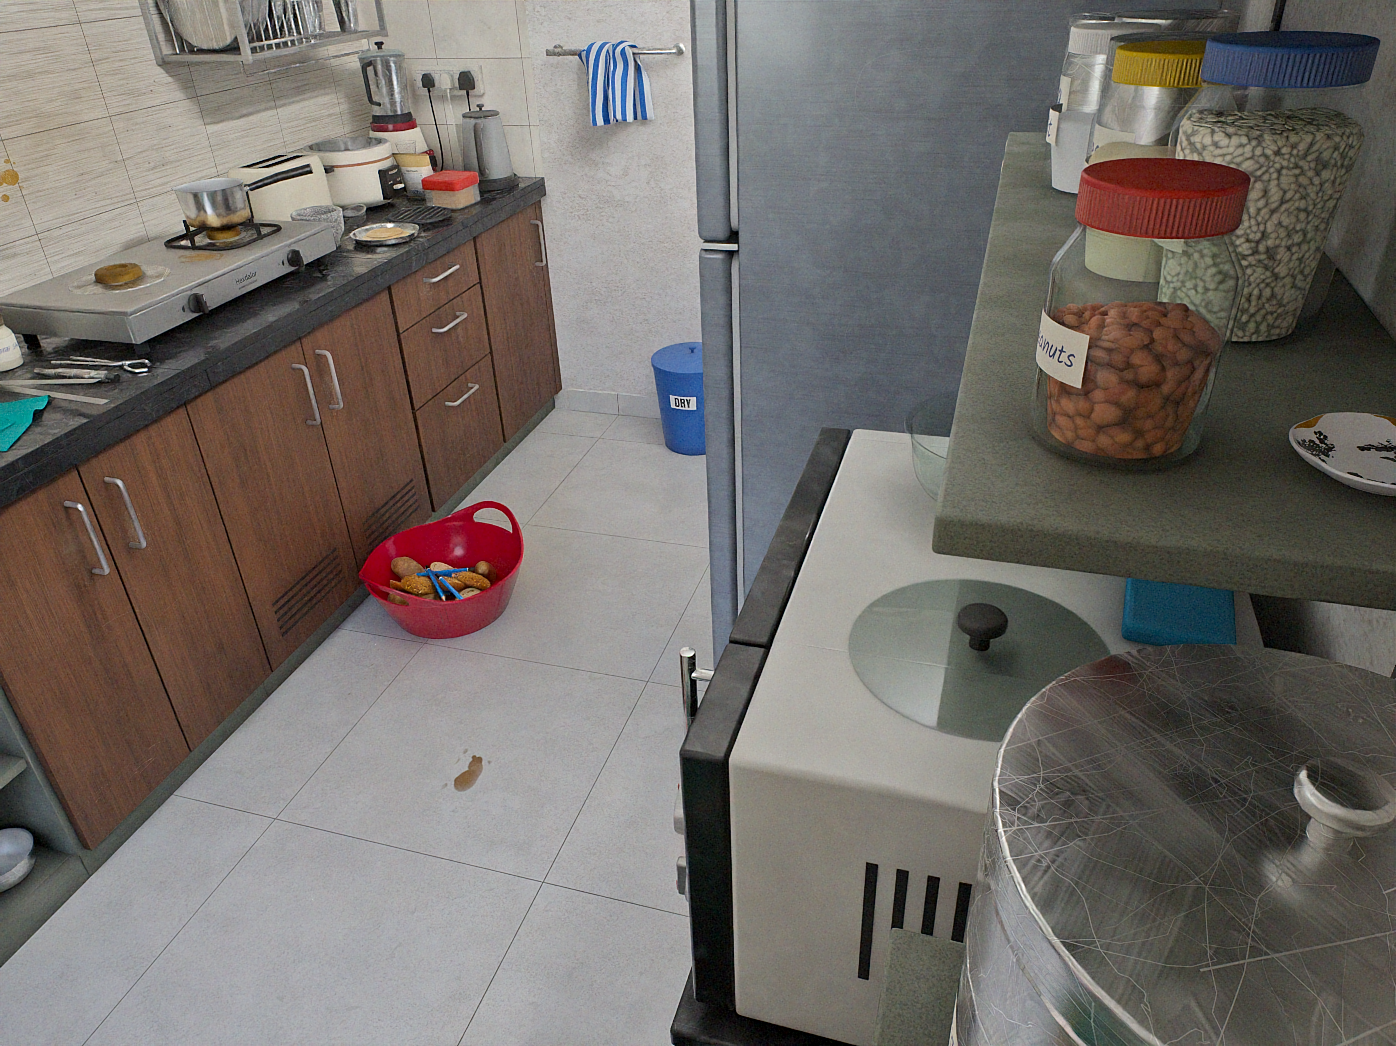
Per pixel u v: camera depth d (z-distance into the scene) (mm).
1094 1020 261
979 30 1243
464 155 3155
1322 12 858
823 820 589
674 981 1702
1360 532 426
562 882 1888
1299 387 554
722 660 669
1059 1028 276
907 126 1323
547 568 2816
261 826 2037
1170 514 445
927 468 884
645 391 3608
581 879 1892
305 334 2296
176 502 1987
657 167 3183
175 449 1968
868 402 1537
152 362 1975
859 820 580
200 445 2029
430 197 3094
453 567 2794
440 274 2813
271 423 2223
